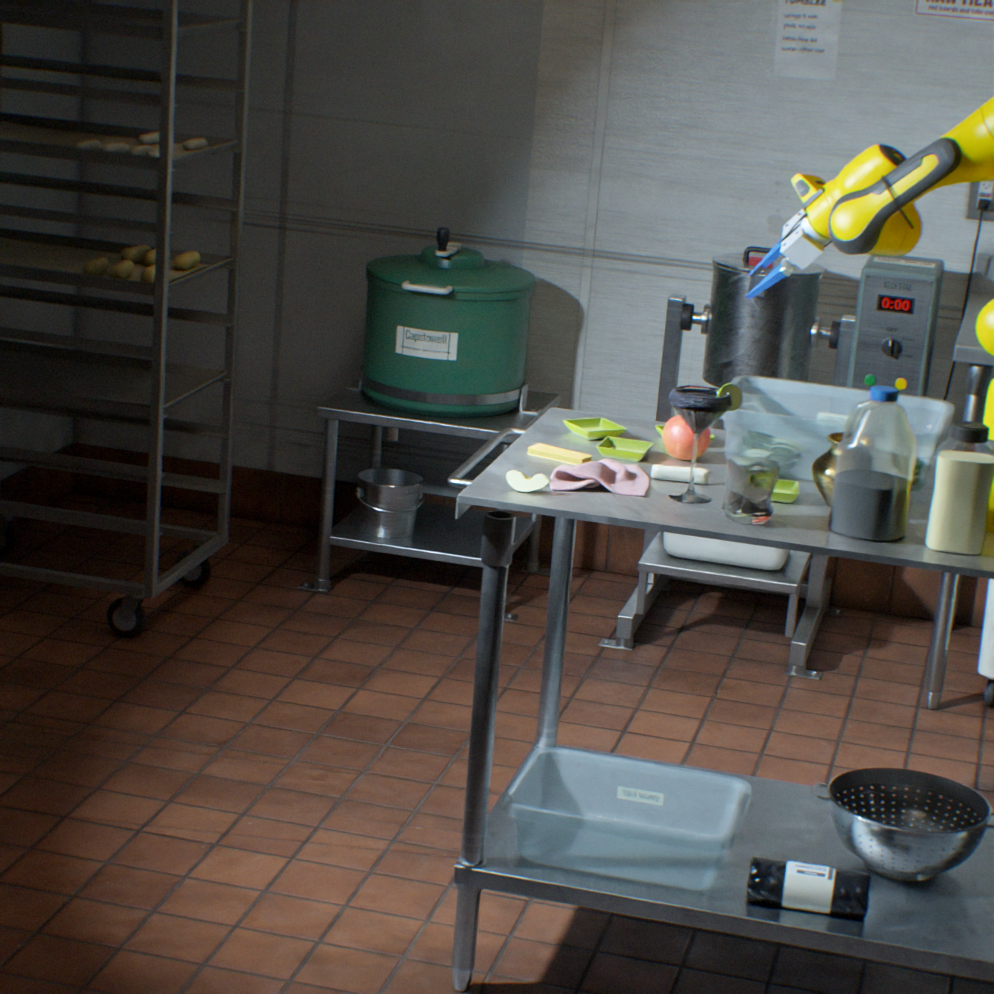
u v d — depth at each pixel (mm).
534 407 6111
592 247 6214
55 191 6381
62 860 4397
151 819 4608
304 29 6252
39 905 4209
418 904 4333
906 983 4182
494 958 4146
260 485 6630
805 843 4147
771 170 6048
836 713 5502
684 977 4134
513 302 5896
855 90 5943
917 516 3819
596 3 6044
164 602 5898
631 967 4155
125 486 6734
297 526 6639
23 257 5657
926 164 3703
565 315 6285
